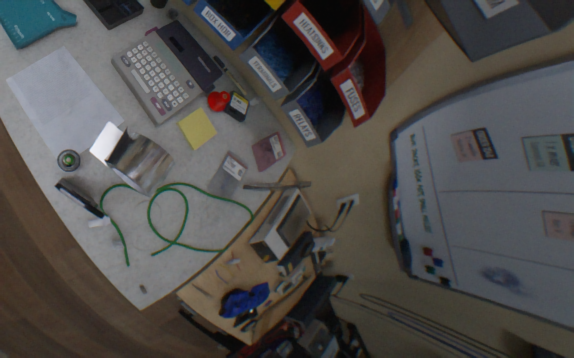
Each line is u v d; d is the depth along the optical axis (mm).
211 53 561
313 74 239
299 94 242
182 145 437
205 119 457
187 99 448
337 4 210
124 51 526
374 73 132
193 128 448
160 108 452
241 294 173
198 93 448
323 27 185
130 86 498
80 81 521
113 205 377
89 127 464
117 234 344
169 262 299
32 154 433
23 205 1061
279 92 271
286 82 293
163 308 635
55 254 908
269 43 326
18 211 1041
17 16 595
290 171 410
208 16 352
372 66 146
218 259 316
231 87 506
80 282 806
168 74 479
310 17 189
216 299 230
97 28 602
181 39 518
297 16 206
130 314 639
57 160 425
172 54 498
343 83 156
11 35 563
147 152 343
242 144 426
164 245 323
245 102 465
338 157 252
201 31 604
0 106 488
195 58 490
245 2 370
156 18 622
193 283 287
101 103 493
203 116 461
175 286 260
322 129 221
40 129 461
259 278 227
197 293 263
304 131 234
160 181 330
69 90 509
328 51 174
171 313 592
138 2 622
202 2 351
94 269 855
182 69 478
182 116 473
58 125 467
